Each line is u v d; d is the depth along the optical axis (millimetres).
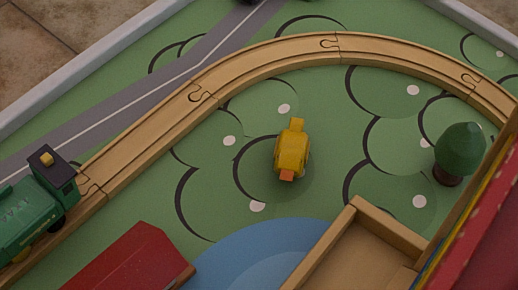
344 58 628
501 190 198
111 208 528
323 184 551
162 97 601
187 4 680
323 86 618
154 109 577
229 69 610
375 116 598
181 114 575
